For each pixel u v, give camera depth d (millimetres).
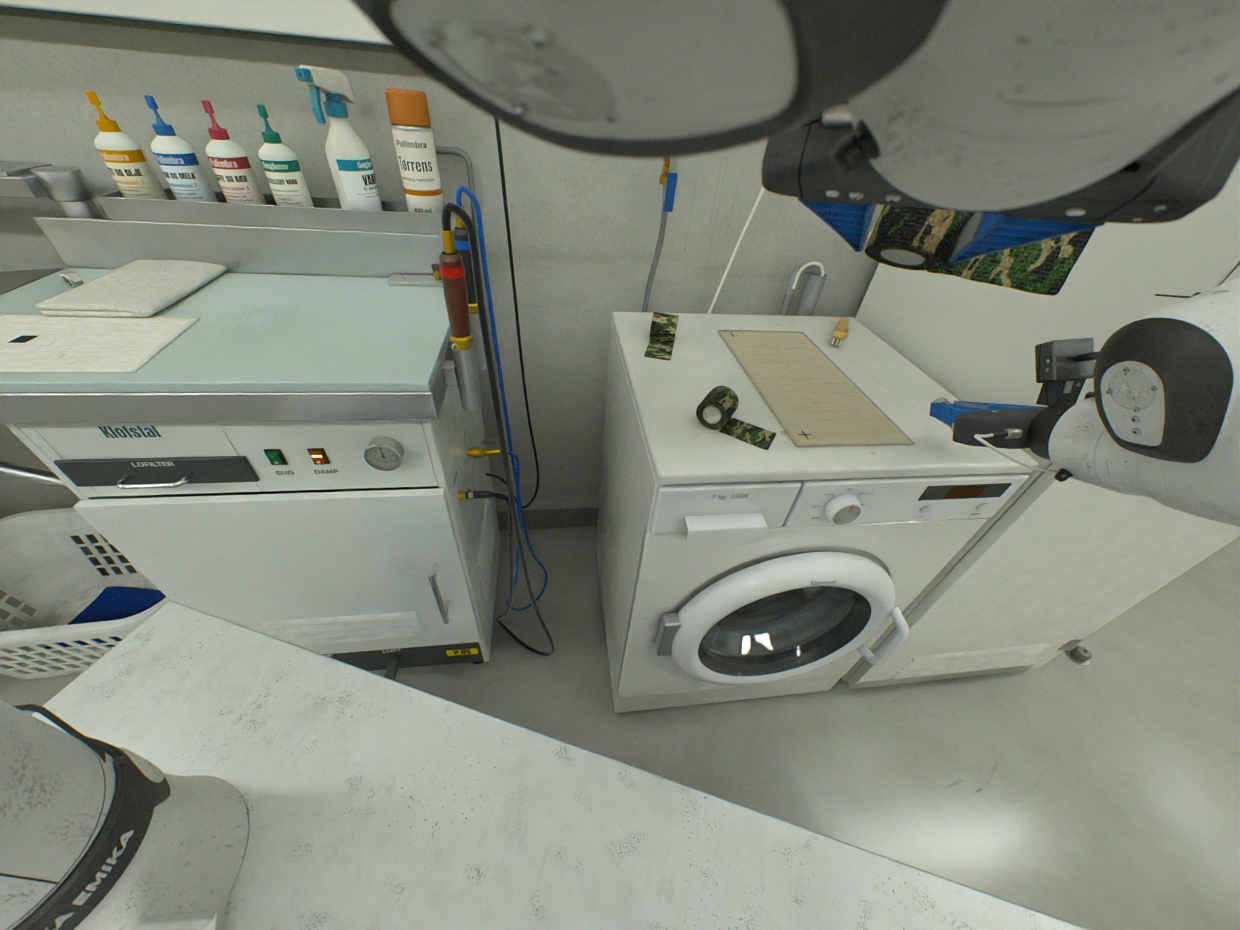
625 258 1029
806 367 854
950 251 318
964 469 665
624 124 90
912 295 963
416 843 379
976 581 888
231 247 804
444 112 820
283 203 788
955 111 92
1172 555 920
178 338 633
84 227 759
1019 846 1007
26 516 1163
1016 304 749
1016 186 112
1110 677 1334
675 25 60
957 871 966
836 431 696
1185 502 350
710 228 1009
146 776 307
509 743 440
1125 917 929
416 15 70
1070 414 437
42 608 1219
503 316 1083
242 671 472
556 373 1203
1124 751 1178
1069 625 1101
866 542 764
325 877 359
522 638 1290
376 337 679
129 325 648
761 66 67
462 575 891
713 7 56
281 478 702
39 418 558
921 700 1240
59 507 1288
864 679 1171
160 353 600
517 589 1411
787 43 62
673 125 87
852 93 75
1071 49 72
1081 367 464
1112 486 409
